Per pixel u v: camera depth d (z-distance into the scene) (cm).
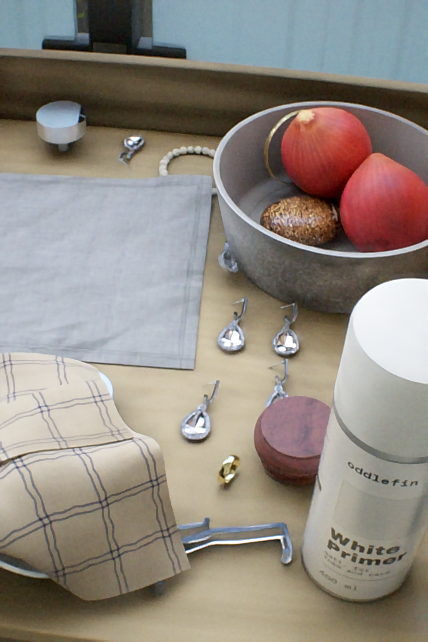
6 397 53.3
